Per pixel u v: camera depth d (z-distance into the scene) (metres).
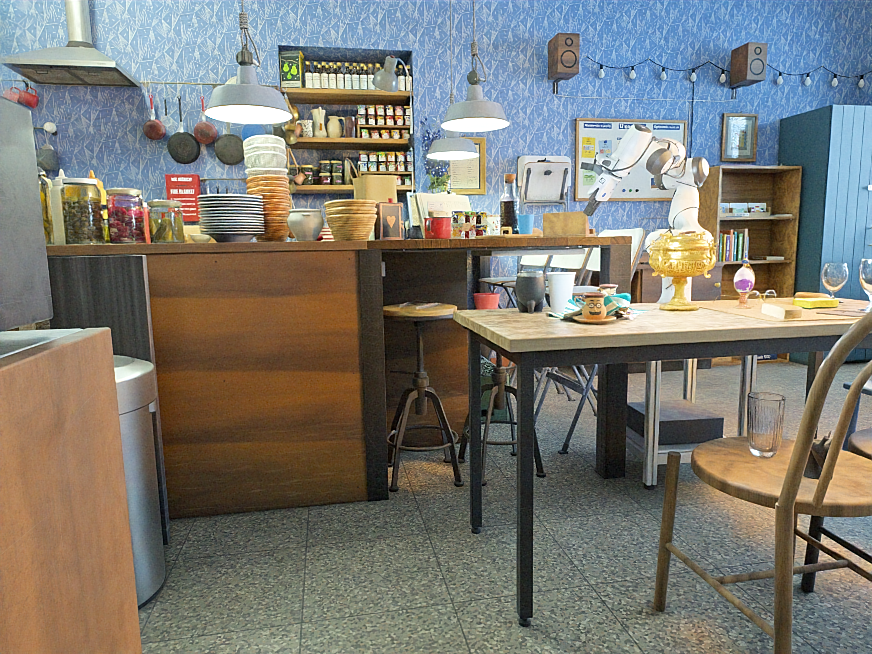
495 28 4.145
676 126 4.479
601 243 2.270
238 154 3.891
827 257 4.322
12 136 0.409
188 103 3.847
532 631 1.473
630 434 2.503
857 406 2.076
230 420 2.106
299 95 4.038
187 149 3.818
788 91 4.627
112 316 1.813
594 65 4.312
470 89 2.639
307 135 4.026
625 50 4.340
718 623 1.491
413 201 3.888
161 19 3.753
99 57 3.379
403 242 2.129
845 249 4.341
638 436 2.475
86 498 0.436
